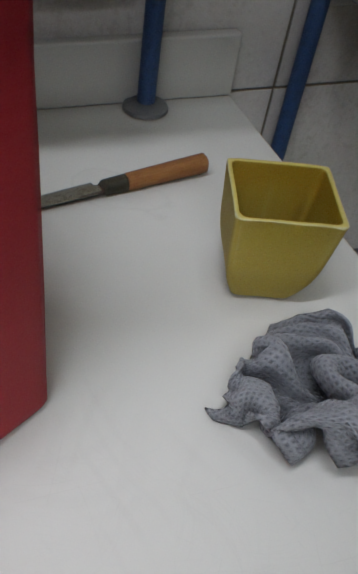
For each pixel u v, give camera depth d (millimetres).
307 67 750
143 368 477
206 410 451
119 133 691
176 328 506
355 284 554
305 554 389
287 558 386
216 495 411
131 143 679
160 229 587
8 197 292
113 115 715
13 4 235
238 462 428
